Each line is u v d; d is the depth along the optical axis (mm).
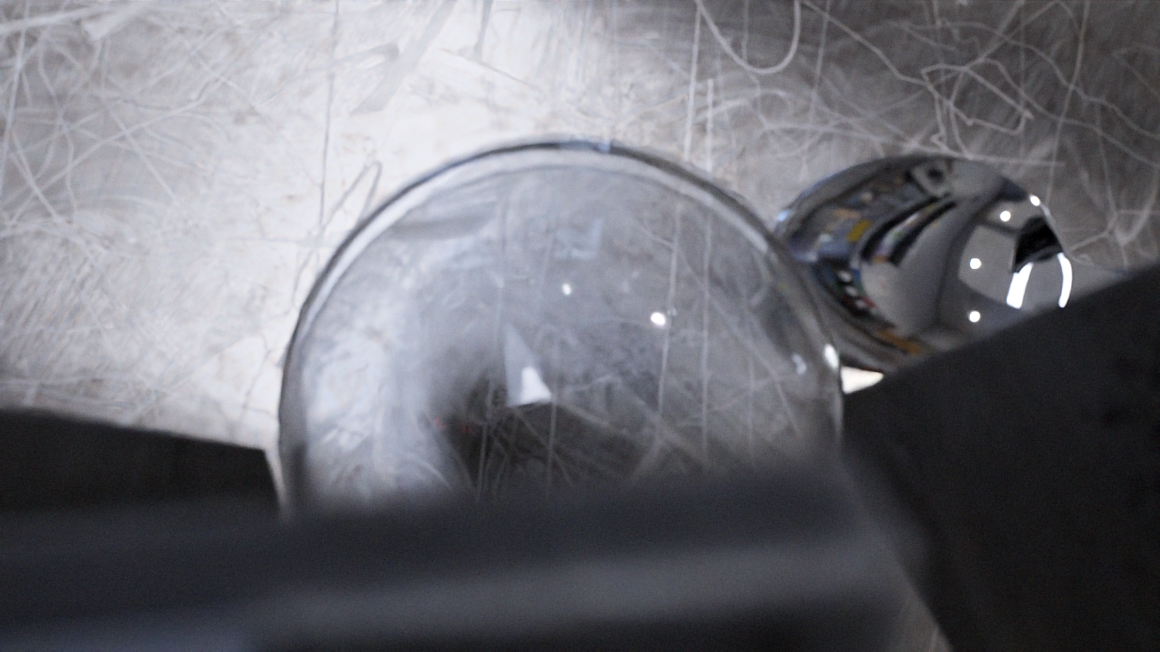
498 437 186
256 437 187
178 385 187
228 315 187
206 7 188
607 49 187
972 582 90
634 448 186
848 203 170
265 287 187
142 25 188
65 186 188
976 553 88
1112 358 63
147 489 92
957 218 181
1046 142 185
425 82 187
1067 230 185
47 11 188
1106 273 176
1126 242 185
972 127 186
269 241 187
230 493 113
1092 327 65
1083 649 70
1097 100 185
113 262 188
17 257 188
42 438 75
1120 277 61
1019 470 78
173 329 187
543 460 186
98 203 188
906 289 180
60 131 188
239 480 116
